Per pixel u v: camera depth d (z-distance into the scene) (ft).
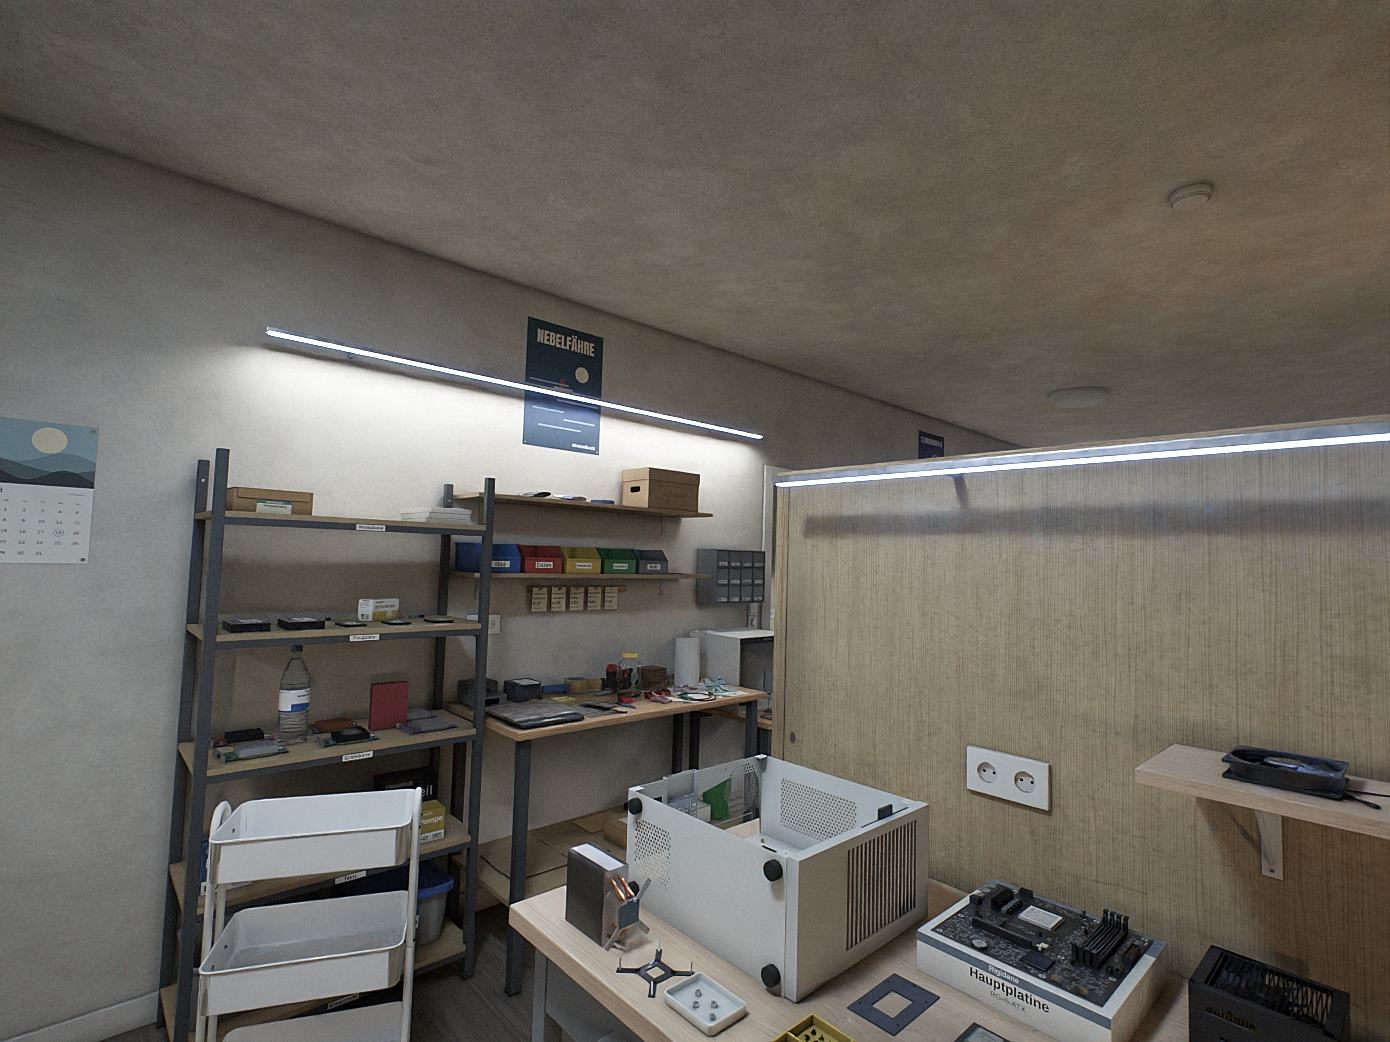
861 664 5.115
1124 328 11.327
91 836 6.833
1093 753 3.941
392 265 8.959
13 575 6.503
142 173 7.231
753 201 7.669
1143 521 3.830
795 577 5.629
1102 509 3.986
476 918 9.298
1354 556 3.194
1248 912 3.394
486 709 8.452
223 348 7.680
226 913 6.414
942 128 6.296
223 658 7.610
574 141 6.656
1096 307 10.461
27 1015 6.496
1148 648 3.774
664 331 12.128
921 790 4.702
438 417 9.326
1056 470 4.185
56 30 5.408
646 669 10.501
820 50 5.382
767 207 7.790
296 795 8.062
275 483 7.993
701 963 3.533
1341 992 2.981
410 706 8.979
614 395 11.350
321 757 6.993
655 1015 3.121
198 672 7.454
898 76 5.643
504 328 10.025
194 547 7.319
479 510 9.684
